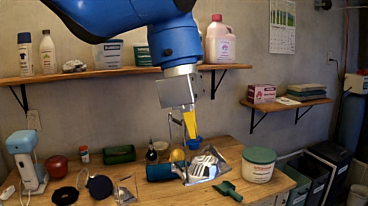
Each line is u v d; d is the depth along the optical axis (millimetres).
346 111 1593
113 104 1065
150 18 244
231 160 1009
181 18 294
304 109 1570
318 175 1449
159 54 308
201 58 382
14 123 901
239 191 768
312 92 1290
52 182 791
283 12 1270
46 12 838
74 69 798
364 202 1408
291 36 1339
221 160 967
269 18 1250
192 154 1082
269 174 801
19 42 722
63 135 1010
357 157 1799
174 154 967
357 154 1801
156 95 1131
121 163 988
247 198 723
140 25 259
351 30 1603
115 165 968
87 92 1005
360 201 1418
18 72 857
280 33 1300
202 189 793
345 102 1614
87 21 234
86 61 967
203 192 774
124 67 952
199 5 1083
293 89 1292
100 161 998
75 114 1009
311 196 1325
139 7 224
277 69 1368
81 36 251
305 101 1256
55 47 897
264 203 789
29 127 932
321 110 1665
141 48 889
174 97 293
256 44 1263
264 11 1225
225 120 1320
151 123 1161
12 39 807
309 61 1466
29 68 771
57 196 674
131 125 1125
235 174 886
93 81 1002
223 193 738
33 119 930
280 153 1593
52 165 785
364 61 1804
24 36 726
